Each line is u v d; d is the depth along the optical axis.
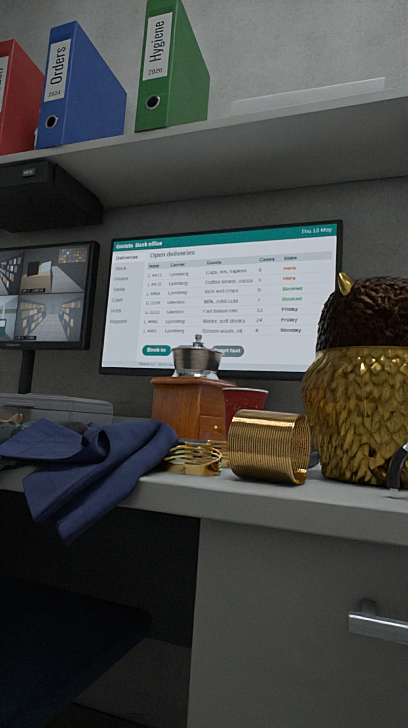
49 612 0.764
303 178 1.083
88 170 1.111
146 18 1.016
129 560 1.071
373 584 0.348
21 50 1.180
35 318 1.172
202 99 1.178
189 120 1.089
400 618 0.339
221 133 0.935
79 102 1.106
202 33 1.298
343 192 1.093
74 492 0.384
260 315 0.971
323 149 0.965
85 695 1.127
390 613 0.342
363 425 0.441
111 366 1.076
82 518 0.369
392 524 0.323
